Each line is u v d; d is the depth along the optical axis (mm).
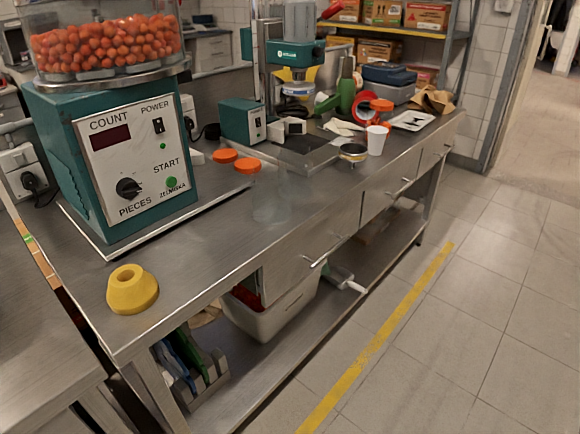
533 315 1593
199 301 622
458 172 2833
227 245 733
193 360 998
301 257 870
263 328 1184
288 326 1331
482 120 2610
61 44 520
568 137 3627
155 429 1176
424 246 2037
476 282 1787
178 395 1081
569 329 1513
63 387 461
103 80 552
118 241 695
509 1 2070
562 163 3039
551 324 1543
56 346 517
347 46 1707
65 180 688
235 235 761
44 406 440
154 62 602
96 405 563
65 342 525
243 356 1221
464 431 1166
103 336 538
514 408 1223
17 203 875
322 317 1367
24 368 481
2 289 615
